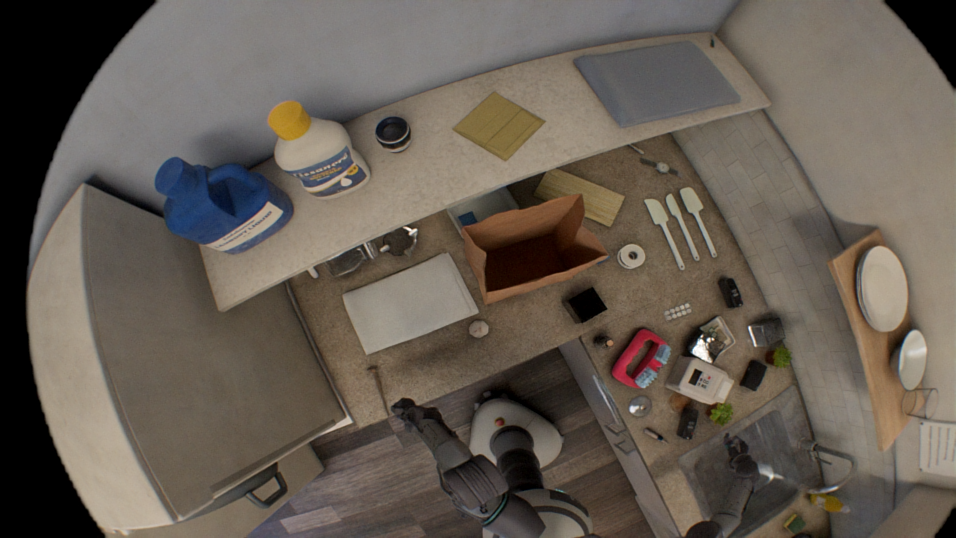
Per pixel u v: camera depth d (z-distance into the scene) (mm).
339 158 561
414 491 1967
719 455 1371
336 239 686
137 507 299
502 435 1718
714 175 1208
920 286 626
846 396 1007
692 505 1175
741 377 1230
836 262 671
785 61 693
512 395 2062
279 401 799
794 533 1161
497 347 1178
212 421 533
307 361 1064
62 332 309
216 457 492
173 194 407
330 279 1156
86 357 314
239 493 603
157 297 518
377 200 699
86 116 238
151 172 494
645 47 770
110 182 424
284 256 675
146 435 359
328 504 1913
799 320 1129
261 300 949
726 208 1240
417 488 1970
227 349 690
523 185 1231
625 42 781
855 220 764
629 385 1183
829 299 962
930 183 490
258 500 628
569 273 958
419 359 1156
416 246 1187
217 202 486
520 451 1447
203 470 442
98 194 383
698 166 1260
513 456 1397
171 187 393
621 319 1215
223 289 658
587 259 1003
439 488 1980
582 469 2051
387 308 1143
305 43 449
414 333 1140
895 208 625
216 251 663
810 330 1093
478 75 740
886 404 656
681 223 1253
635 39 787
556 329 1196
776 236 1074
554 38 699
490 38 633
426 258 1186
